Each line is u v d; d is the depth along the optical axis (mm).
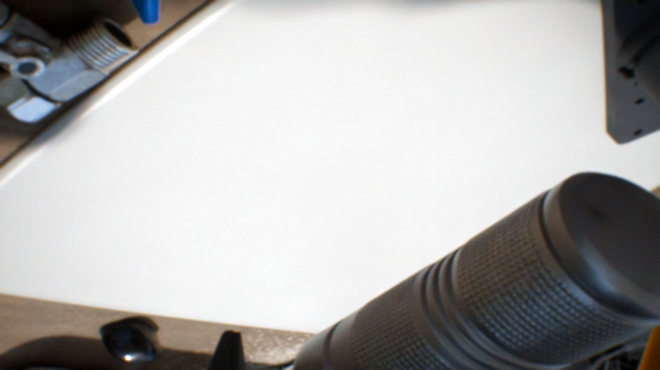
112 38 263
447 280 116
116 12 277
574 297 100
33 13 263
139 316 501
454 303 114
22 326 463
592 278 98
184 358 590
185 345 567
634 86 402
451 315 113
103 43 264
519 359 112
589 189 107
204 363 612
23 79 269
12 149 323
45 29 272
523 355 110
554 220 102
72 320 477
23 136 318
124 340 492
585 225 100
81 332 495
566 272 100
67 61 265
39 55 249
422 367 119
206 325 547
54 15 268
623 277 97
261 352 629
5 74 269
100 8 273
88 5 269
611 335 104
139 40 294
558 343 107
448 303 114
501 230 111
